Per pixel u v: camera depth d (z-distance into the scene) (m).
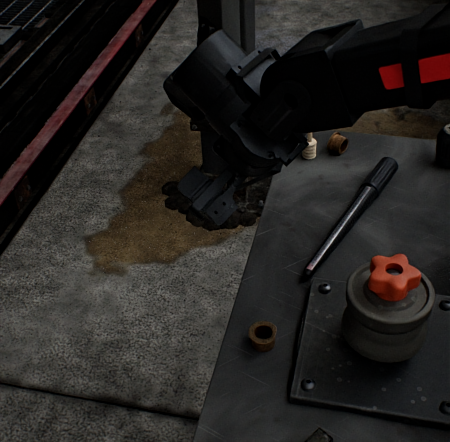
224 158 0.657
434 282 0.797
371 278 0.637
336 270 0.818
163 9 3.495
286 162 0.565
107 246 2.195
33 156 2.369
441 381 0.678
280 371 0.708
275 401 0.681
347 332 0.684
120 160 2.556
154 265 2.121
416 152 0.996
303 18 3.443
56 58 3.149
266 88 0.512
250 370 0.711
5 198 2.199
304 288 0.797
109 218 2.301
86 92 2.703
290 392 0.675
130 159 2.559
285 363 0.716
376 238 0.858
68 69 3.055
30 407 1.741
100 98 2.851
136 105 2.855
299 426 0.658
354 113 0.490
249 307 0.777
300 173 0.967
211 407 0.678
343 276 0.810
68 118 2.577
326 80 0.478
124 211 2.327
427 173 0.957
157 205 2.345
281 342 0.737
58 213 2.331
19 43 3.356
